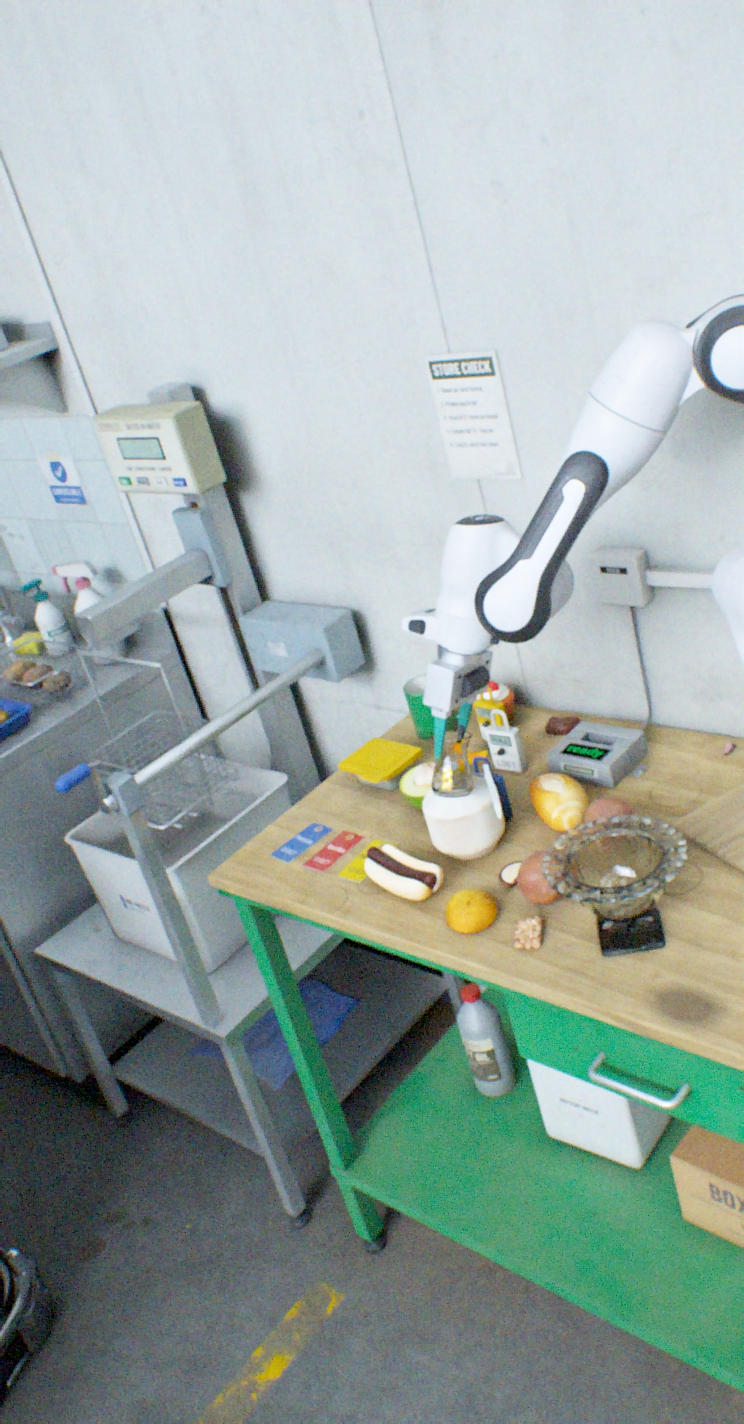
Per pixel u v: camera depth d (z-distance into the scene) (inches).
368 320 82.45
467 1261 92.15
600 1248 80.16
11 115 95.09
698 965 62.06
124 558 114.55
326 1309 91.59
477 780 73.84
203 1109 104.18
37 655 122.50
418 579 91.42
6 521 124.74
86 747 109.35
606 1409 80.06
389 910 72.29
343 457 90.19
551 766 80.29
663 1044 59.69
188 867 93.08
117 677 112.35
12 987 109.32
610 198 67.64
